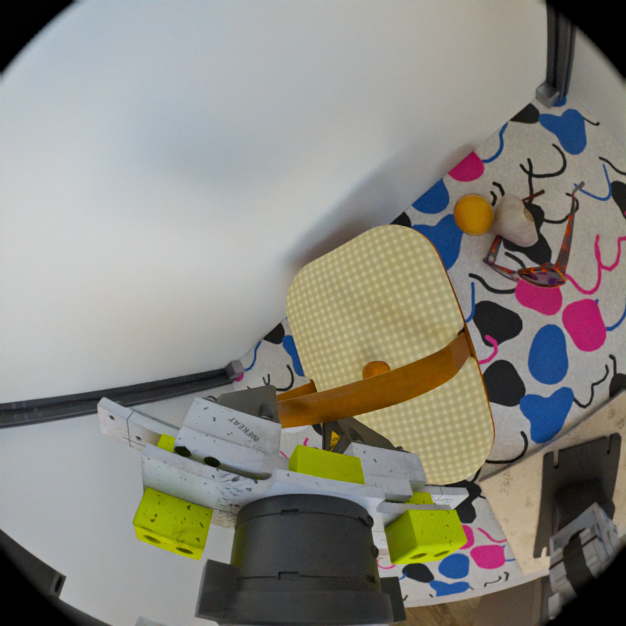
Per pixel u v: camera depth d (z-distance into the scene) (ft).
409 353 0.850
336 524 0.270
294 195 0.869
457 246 1.193
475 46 0.531
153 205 0.615
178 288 0.958
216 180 0.663
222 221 0.805
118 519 0.947
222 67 0.405
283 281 1.338
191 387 1.679
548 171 0.903
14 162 0.285
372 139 0.794
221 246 0.900
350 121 0.691
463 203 0.973
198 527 0.290
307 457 0.343
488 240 1.109
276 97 0.529
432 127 0.848
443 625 2.991
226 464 0.330
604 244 0.779
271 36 0.383
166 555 0.979
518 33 0.477
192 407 0.386
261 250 1.039
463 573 1.074
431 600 1.161
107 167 0.453
